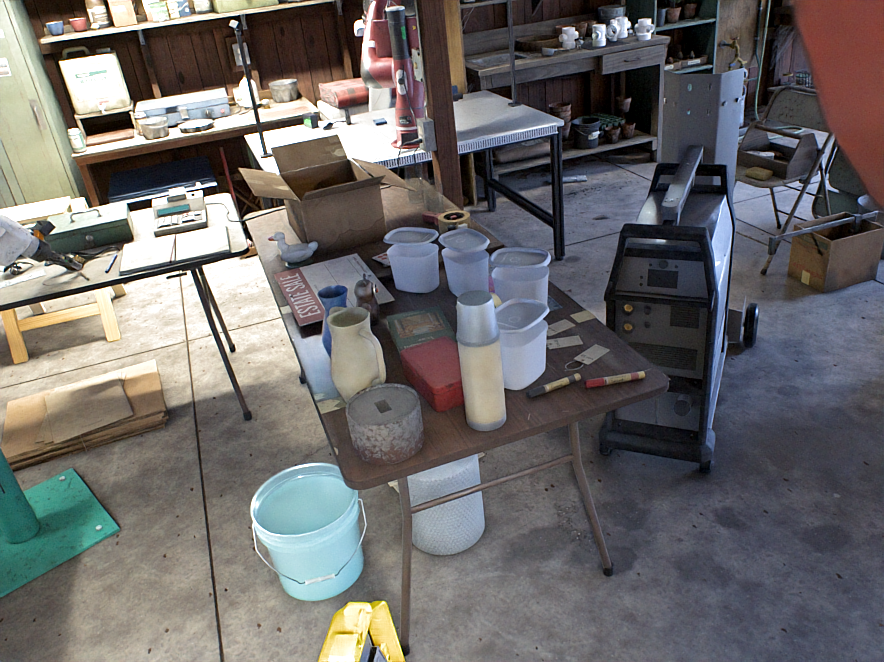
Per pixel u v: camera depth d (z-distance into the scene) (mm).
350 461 1525
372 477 1473
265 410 3058
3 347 3829
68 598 2265
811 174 3480
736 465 2471
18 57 3835
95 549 2441
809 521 2223
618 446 2472
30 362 3651
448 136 2956
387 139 3711
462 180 5055
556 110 5266
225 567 2309
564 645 1939
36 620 2202
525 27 5153
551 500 2418
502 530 2323
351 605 1447
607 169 5328
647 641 1923
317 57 4870
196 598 2211
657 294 2216
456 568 2207
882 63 140
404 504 1783
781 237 3365
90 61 4150
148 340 3725
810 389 2793
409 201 2914
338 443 1583
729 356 3047
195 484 2683
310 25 4771
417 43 3333
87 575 2341
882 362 2897
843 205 3988
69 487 2725
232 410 3084
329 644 1407
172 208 2965
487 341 1461
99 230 2798
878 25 135
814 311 3290
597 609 2027
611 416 2452
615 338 1841
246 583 2242
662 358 2307
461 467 2141
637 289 2228
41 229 2491
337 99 4300
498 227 4566
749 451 2525
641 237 2104
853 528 2181
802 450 2501
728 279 2679
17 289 2540
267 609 2147
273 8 4307
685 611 1991
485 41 5098
